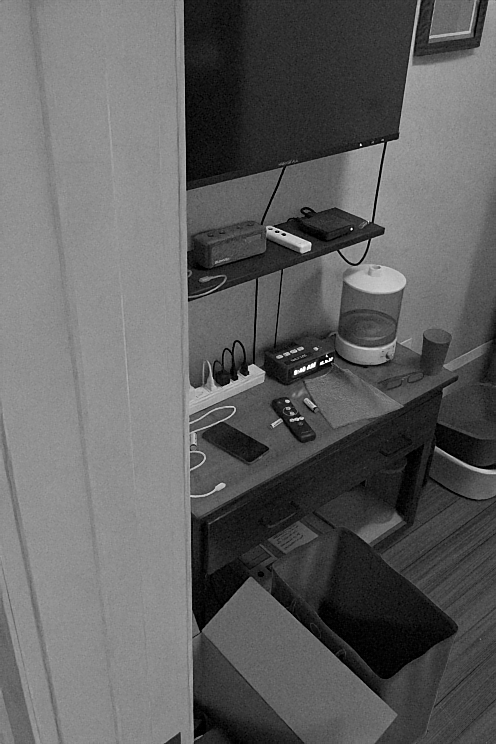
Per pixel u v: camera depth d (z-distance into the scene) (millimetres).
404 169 2123
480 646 2002
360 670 1514
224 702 1688
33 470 476
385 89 1667
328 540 1816
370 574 1791
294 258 1673
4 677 651
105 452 495
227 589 2049
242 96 1415
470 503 2472
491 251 2667
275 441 1725
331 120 1599
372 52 1588
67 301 427
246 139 1469
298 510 1712
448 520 2402
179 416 553
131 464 517
